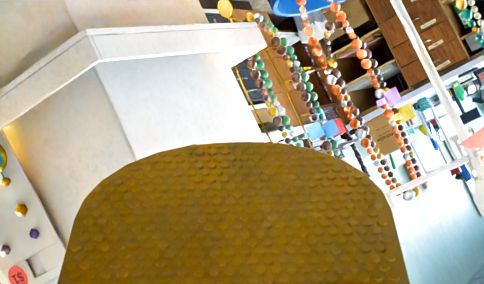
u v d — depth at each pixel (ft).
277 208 0.880
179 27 1.668
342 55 20.521
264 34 17.363
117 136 1.521
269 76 16.682
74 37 1.455
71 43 1.460
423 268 22.712
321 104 20.764
